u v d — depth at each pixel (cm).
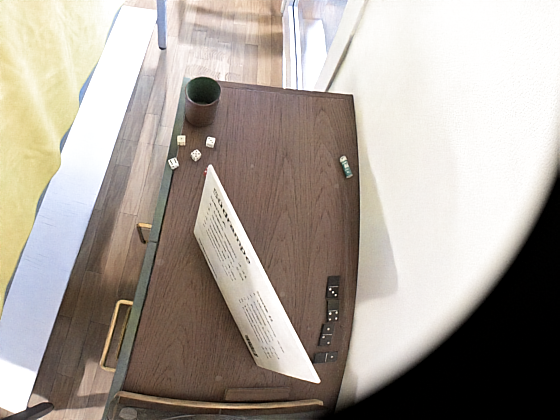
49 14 61.8
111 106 154.3
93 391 87.9
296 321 51.0
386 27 71.5
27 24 56.8
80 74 83.5
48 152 66.4
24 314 94.1
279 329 31.9
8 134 54.2
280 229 65.3
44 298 99.2
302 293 55.0
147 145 166.7
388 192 55.9
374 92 73.4
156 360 47.7
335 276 55.8
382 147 63.6
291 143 78.8
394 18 67.7
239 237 39.0
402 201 49.6
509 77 29.2
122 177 156.0
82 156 138.7
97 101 156.1
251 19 218.8
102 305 116.0
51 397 83.9
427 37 52.8
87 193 128.1
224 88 90.0
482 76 35.3
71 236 116.3
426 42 53.0
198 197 71.6
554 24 21.5
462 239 29.7
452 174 37.4
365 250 57.0
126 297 118.7
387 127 63.4
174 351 49.0
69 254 111.5
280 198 70.0
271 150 78.0
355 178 71.0
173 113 178.0
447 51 45.6
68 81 73.5
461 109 39.2
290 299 54.5
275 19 218.2
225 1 229.8
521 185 22.2
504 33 31.3
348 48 95.9
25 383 74.3
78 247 113.5
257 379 43.0
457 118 39.7
